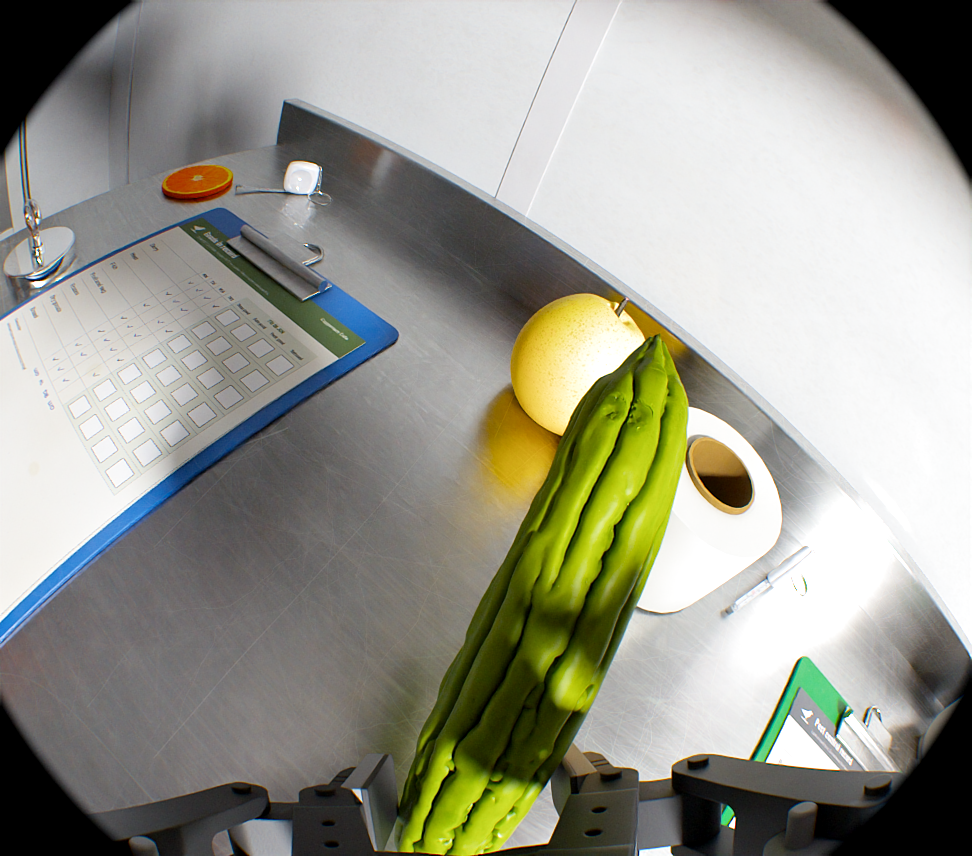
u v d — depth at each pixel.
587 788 0.080
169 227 0.328
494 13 0.296
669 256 0.329
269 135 0.535
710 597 0.267
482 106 0.354
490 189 0.394
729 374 0.317
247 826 0.068
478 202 0.371
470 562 0.239
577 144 0.327
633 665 0.226
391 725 0.177
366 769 0.105
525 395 0.289
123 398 0.223
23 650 0.126
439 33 0.333
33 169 0.831
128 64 0.742
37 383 0.204
